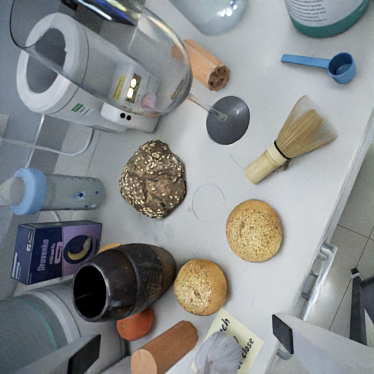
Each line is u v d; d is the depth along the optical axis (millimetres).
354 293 816
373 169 1088
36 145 447
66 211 471
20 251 347
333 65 285
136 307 286
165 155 367
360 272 1074
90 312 279
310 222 293
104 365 343
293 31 321
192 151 367
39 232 343
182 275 318
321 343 104
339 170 285
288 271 298
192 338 326
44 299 346
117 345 365
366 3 276
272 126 321
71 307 348
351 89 287
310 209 294
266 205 298
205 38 376
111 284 262
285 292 297
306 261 291
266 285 307
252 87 337
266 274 308
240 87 345
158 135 396
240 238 286
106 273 265
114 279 265
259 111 330
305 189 298
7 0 364
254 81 337
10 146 432
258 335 305
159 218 381
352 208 1108
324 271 372
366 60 283
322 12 261
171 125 387
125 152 422
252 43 343
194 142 367
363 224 1085
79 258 397
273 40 331
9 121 419
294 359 1150
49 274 359
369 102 278
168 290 363
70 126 489
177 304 355
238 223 290
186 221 361
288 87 317
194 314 343
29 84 329
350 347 98
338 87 293
